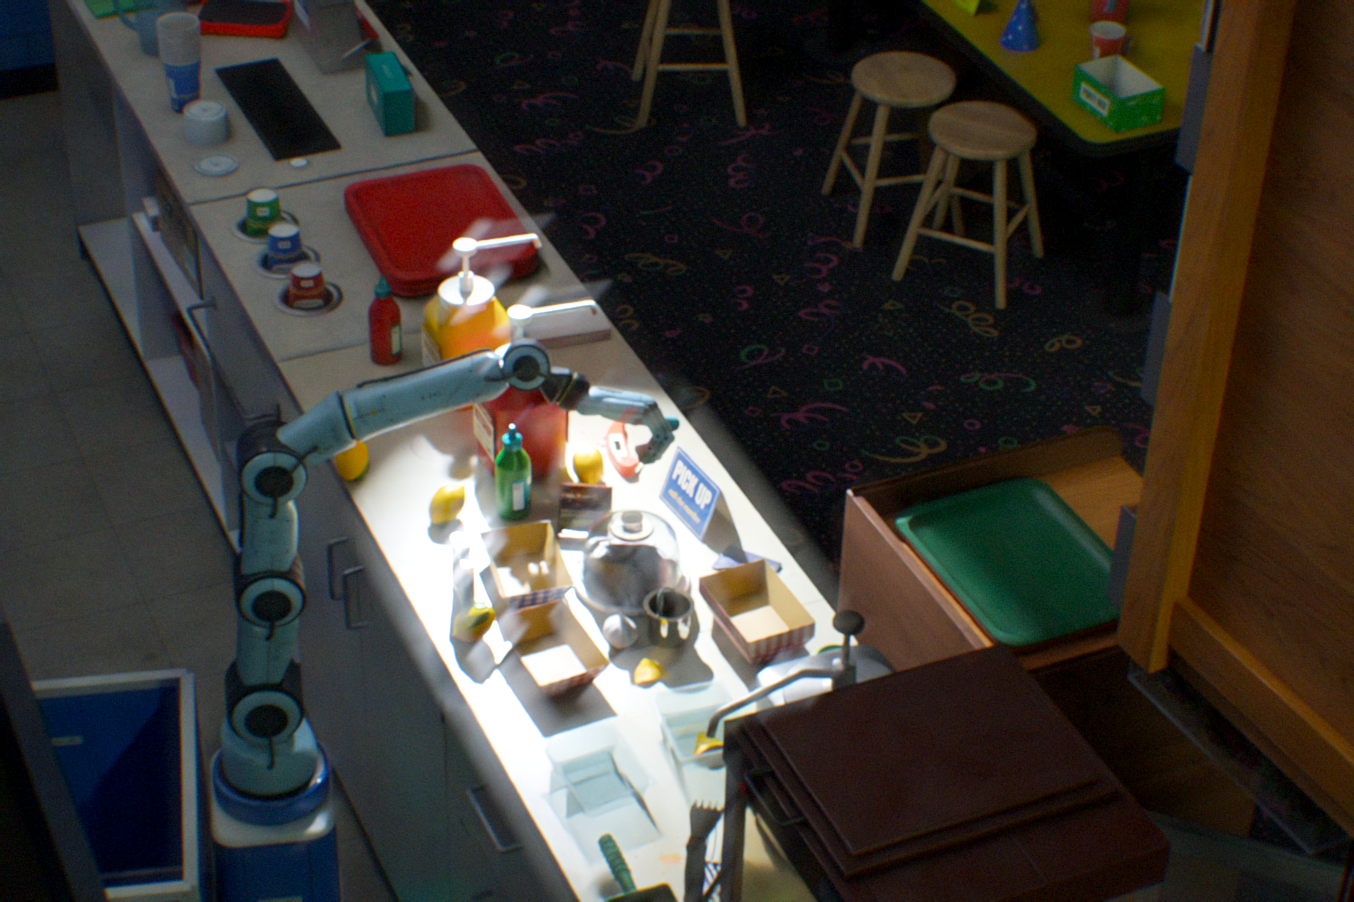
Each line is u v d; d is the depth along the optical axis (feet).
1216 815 14.731
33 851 5.427
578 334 16.188
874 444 21.077
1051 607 14.096
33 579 19.335
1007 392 21.755
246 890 14.467
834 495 20.485
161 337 21.019
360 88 18.980
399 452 15.228
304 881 14.490
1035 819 9.749
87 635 18.819
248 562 13.525
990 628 13.848
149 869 15.959
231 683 14.086
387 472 15.060
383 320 15.772
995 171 22.355
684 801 12.850
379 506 14.787
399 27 27.074
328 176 17.897
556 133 25.268
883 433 21.209
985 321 22.662
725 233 23.782
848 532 14.756
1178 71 21.432
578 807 12.794
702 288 22.984
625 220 23.926
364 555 14.914
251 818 14.303
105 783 15.498
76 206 22.700
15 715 5.290
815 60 26.712
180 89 18.429
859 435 21.176
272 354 16.048
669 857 12.524
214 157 18.033
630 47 26.840
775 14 27.574
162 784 15.580
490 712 13.357
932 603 13.914
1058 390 21.801
